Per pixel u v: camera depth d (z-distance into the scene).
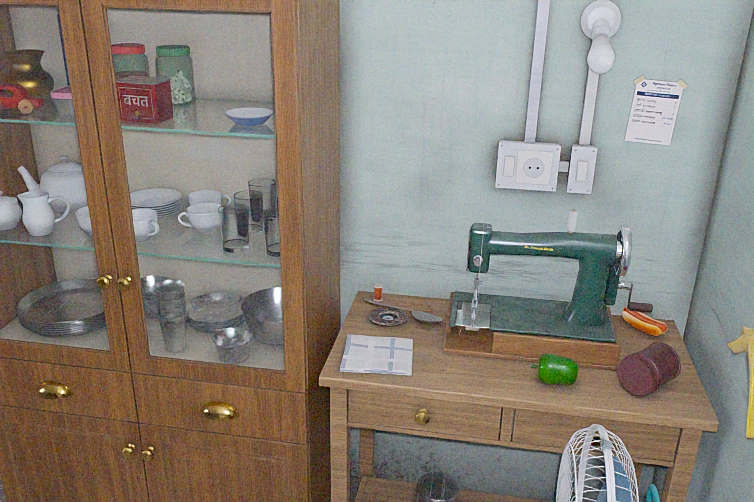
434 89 1.746
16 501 2.023
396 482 2.148
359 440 2.200
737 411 1.450
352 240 1.942
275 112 1.447
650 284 1.840
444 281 1.941
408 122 1.789
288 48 1.388
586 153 1.705
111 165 1.555
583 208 1.794
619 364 1.553
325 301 1.826
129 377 1.775
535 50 1.657
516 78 1.702
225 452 1.825
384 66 1.746
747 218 1.487
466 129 1.770
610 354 1.616
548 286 1.893
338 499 1.749
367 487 2.126
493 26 1.666
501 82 1.712
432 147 1.803
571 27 1.636
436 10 1.674
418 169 1.832
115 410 1.825
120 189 1.574
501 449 2.119
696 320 1.776
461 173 1.815
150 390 1.779
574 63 1.665
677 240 1.783
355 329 1.790
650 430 1.523
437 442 2.151
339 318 2.025
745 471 1.381
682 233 1.774
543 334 1.638
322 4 1.549
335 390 1.625
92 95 1.502
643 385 1.518
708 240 1.734
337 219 1.887
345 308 2.028
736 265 1.528
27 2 1.447
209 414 1.744
